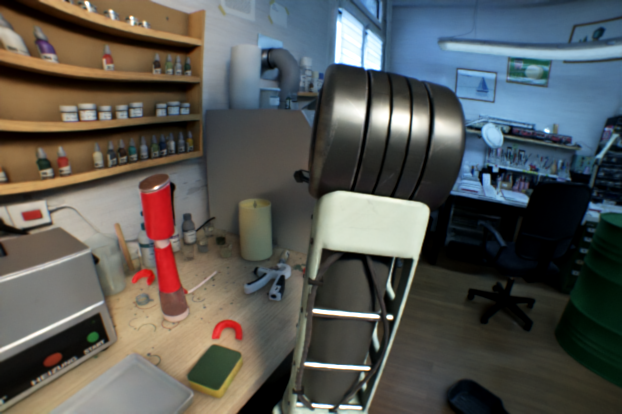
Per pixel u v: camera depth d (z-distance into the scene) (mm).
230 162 1010
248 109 921
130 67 731
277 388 1355
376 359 277
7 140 534
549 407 1229
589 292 1453
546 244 1522
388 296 277
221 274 817
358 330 258
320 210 219
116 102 720
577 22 2222
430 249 3049
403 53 2991
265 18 1225
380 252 223
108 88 688
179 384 426
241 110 934
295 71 1266
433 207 222
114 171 699
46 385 417
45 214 583
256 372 500
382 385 1414
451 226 3048
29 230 589
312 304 239
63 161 588
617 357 1347
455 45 2108
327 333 263
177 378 458
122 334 537
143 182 522
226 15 1016
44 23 554
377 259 239
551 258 1550
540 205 1466
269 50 1269
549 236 1522
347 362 268
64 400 395
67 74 550
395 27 2935
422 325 1894
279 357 552
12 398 379
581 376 1402
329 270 252
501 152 2775
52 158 601
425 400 1308
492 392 1322
